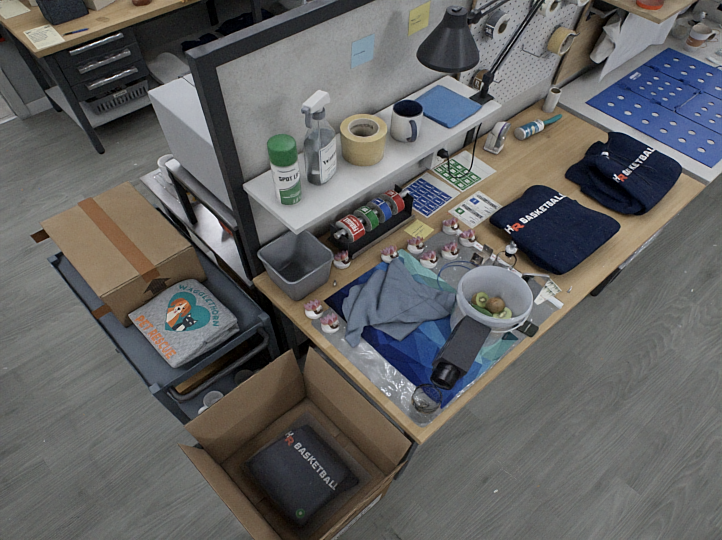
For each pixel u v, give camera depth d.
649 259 2.877
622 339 2.579
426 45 1.259
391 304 1.606
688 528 2.080
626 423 2.329
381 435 1.615
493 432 2.297
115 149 3.341
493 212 1.890
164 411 2.332
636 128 2.157
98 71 2.927
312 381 1.793
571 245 1.707
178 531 2.048
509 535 2.056
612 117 2.222
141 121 3.507
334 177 1.368
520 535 2.056
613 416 2.347
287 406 1.962
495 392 2.407
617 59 2.304
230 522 2.069
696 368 2.492
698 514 2.111
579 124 2.191
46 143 3.365
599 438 2.288
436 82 1.620
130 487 2.141
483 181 1.984
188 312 1.625
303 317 1.620
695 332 2.609
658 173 1.914
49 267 2.788
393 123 1.419
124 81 3.071
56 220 1.688
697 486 2.175
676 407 2.376
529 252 1.744
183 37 3.766
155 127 3.473
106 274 1.566
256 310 1.746
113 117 3.236
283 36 1.113
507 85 1.931
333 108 1.400
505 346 1.566
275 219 1.578
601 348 2.548
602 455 2.244
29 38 2.688
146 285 1.616
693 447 2.270
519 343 1.577
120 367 2.454
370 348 1.560
